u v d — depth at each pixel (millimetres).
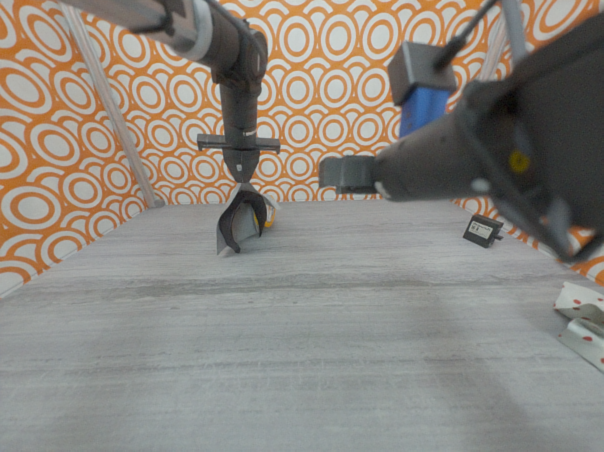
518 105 92
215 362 302
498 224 495
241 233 609
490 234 513
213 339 334
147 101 678
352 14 573
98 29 588
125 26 158
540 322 344
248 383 277
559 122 67
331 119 707
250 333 341
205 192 843
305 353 310
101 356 315
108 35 594
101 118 652
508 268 463
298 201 862
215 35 195
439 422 237
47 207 507
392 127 720
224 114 310
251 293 419
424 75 145
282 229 652
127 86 657
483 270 460
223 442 227
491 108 93
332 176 176
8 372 298
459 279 437
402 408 249
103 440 231
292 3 562
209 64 220
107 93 645
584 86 59
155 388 275
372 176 182
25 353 322
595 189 65
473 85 104
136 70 636
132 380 284
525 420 236
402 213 731
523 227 89
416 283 430
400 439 226
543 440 222
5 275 432
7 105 442
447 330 336
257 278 457
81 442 231
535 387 264
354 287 425
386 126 719
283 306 388
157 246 584
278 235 620
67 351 323
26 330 358
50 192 514
